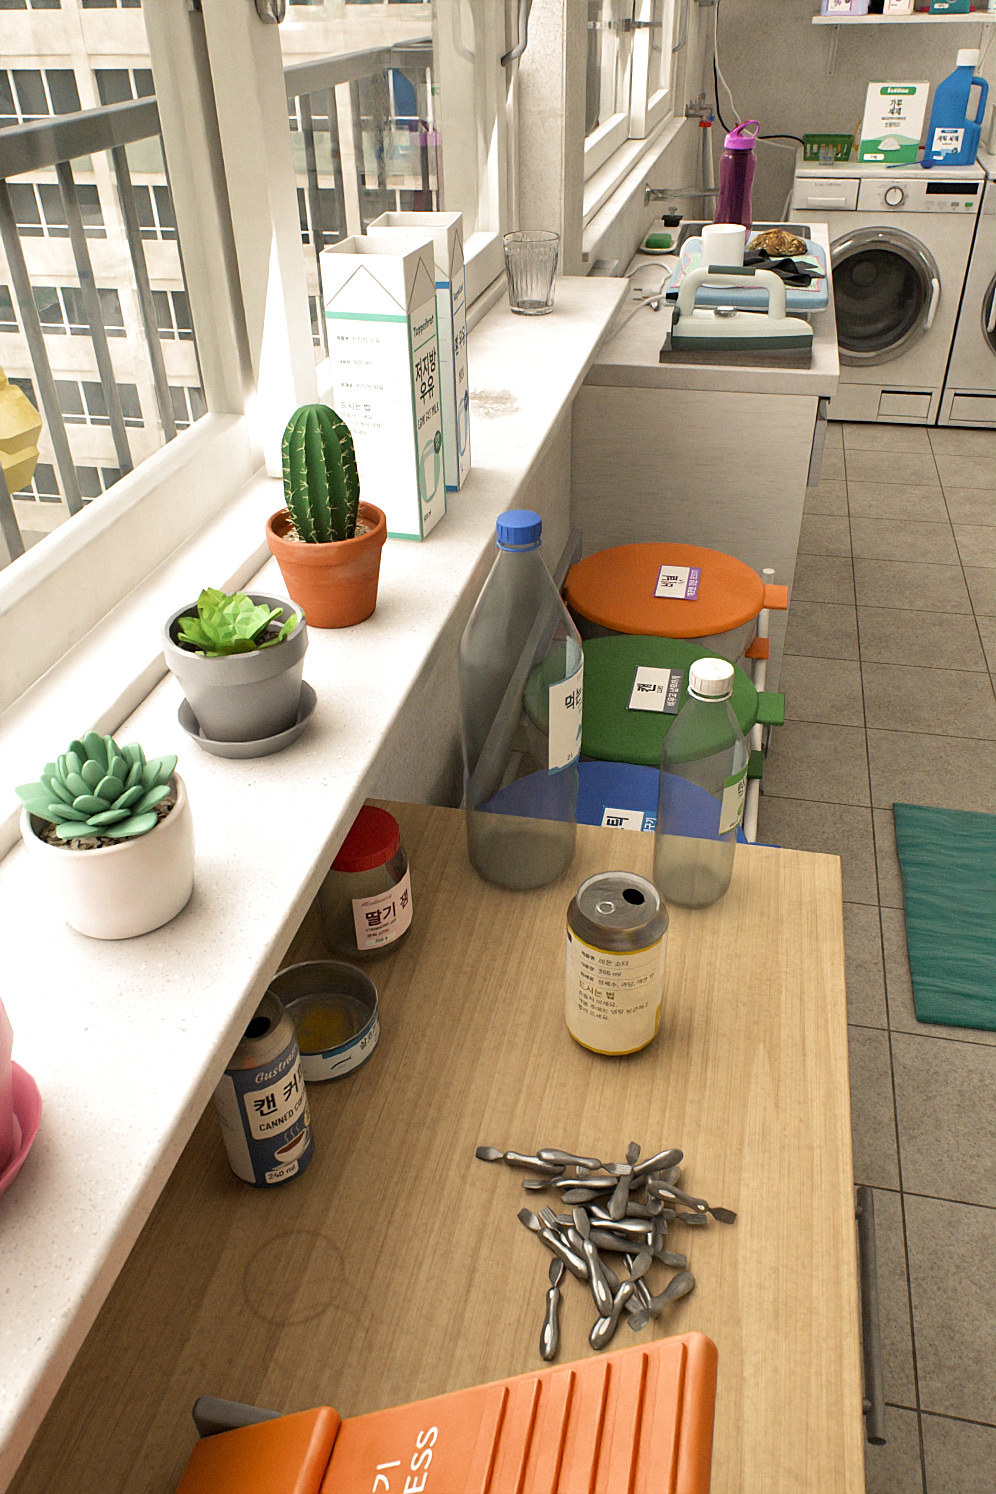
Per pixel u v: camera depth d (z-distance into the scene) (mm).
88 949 590
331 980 822
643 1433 379
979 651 2837
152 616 854
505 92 1659
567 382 1366
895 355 4007
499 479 1115
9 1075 468
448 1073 771
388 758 1155
